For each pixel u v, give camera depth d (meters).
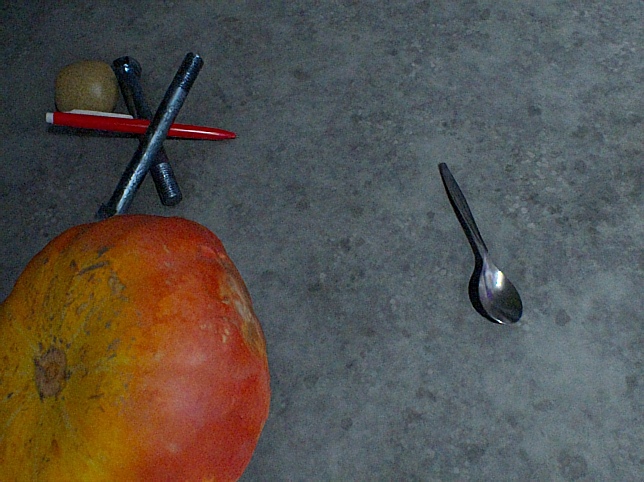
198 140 0.490
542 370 0.392
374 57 0.521
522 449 0.371
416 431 0.379
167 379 0.267
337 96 0.503
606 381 0.387
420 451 0.373
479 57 0.515
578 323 0.405
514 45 0.519
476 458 0.370
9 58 0.542
